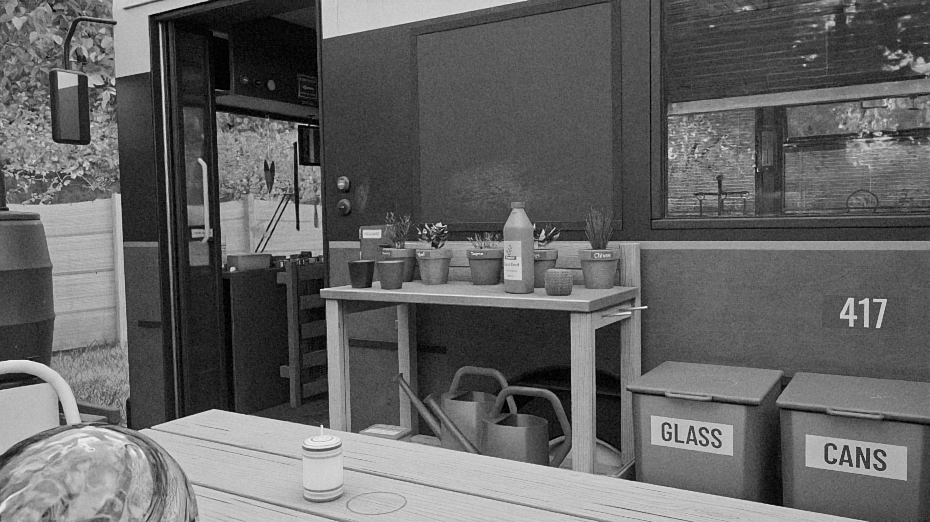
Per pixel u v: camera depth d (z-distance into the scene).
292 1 3.325
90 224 7.881
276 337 4.113
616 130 2.346
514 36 2.514
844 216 2.043
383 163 2.834
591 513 0.697
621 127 2.338
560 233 2.471
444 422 2.293
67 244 7.693
